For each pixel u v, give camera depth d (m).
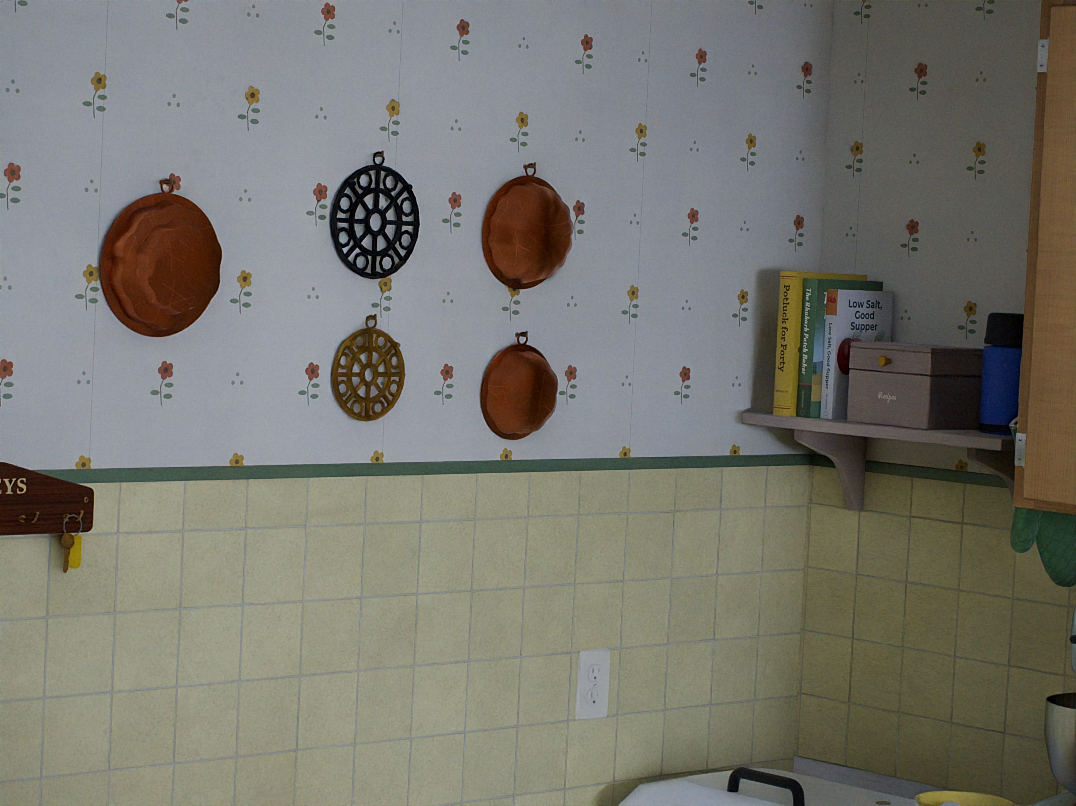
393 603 4.191
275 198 3.987
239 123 3.934
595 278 4.432
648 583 4.562
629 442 4.510
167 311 3.821
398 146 4.135
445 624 4.265
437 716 4.268
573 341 4.409
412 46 4.140
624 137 4.453
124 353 3.829
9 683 3.739
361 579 4.145
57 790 3.804
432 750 4.266
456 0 4.192
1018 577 4.485
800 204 4.750
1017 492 4.091
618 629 4.522
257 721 4.031
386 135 4.118
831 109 4.775
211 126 3.901
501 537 4.332
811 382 4.570
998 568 4.515
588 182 4.406
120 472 3.835
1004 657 4.506
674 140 4.531
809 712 4.812
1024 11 4.477
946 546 4.593
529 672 4.393
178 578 3.917
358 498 4.130
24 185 3.701
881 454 4.696
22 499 3.716
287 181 3.999
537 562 4.388
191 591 3.934
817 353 4.574
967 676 4.561
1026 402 4.079
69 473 3.778
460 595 4.282
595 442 4.458
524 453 4.354
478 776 4.335
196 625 3.944
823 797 4.328
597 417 4.457
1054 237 4.018
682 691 4.635
